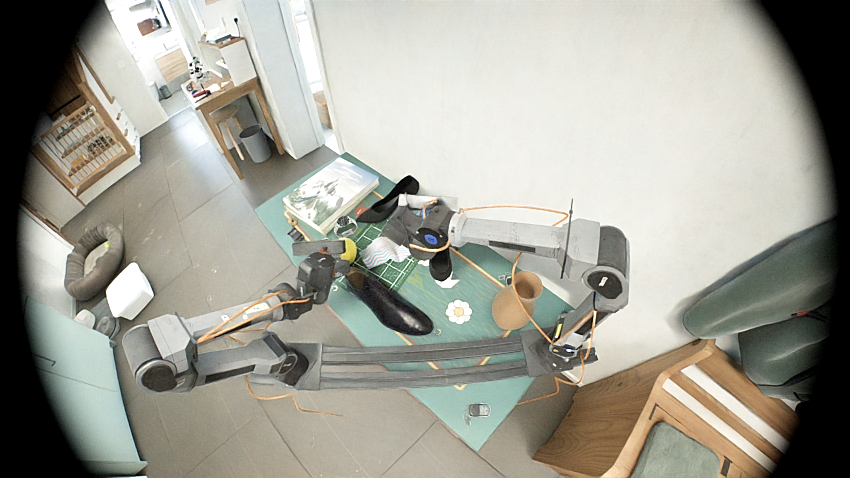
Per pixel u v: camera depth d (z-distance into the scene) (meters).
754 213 0.326
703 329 0.423
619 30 0.341
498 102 0.626
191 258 1.600
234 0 1.215
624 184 0.518
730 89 0.266
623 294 0.335
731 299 0.350
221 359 0.397
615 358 0.863
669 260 0.523
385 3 0.627
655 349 0.692
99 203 2.046
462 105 0.711
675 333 0.605
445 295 0.811
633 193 0.513
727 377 0.474
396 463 0.982
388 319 0.737
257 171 2.142
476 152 0.791
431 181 1.047
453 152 0.860
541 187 0.700
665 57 0.316
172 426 0.966
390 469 0.966
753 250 0.354
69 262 1.339
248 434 1.005
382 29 0.703
